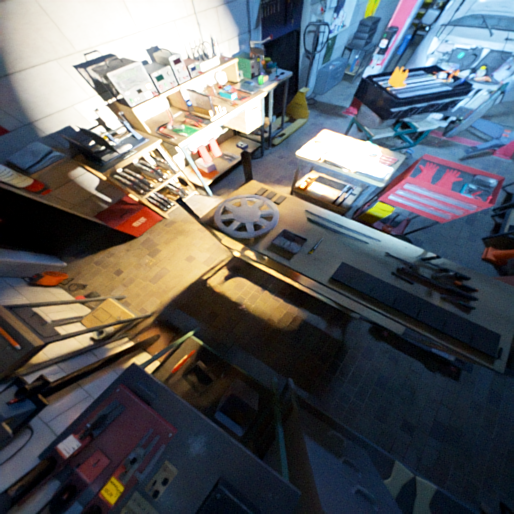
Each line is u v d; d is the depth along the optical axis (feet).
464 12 5.799
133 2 3.325
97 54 3.412
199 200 7.019
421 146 8.337
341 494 2.186
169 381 3.891
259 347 4.824
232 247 3.959
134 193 4.896
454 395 4.359
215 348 4.821
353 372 4.573
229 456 2.133
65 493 1.748
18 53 2.807
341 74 10.268
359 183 7.366
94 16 3.107
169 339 4.883
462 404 4.285
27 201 7.044
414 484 3.302
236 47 5.320
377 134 6.399
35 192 3.806
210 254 6.017
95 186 4.933
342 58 9.765
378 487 2.599
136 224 5.771
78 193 4.733
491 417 4.181
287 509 1.952
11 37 2.681
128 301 5.371
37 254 5.466
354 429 4.103
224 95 5.153
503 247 6.074
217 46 4.734
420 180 3.757
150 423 2.222
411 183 3.759
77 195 4.746
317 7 6.532
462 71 6.705
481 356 1.889
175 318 5.151
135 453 1.924
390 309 2.098
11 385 2.211
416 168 3.929
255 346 4.838
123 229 5.512
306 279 3.637
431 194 3.684
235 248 3.948
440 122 7.550
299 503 2.182
